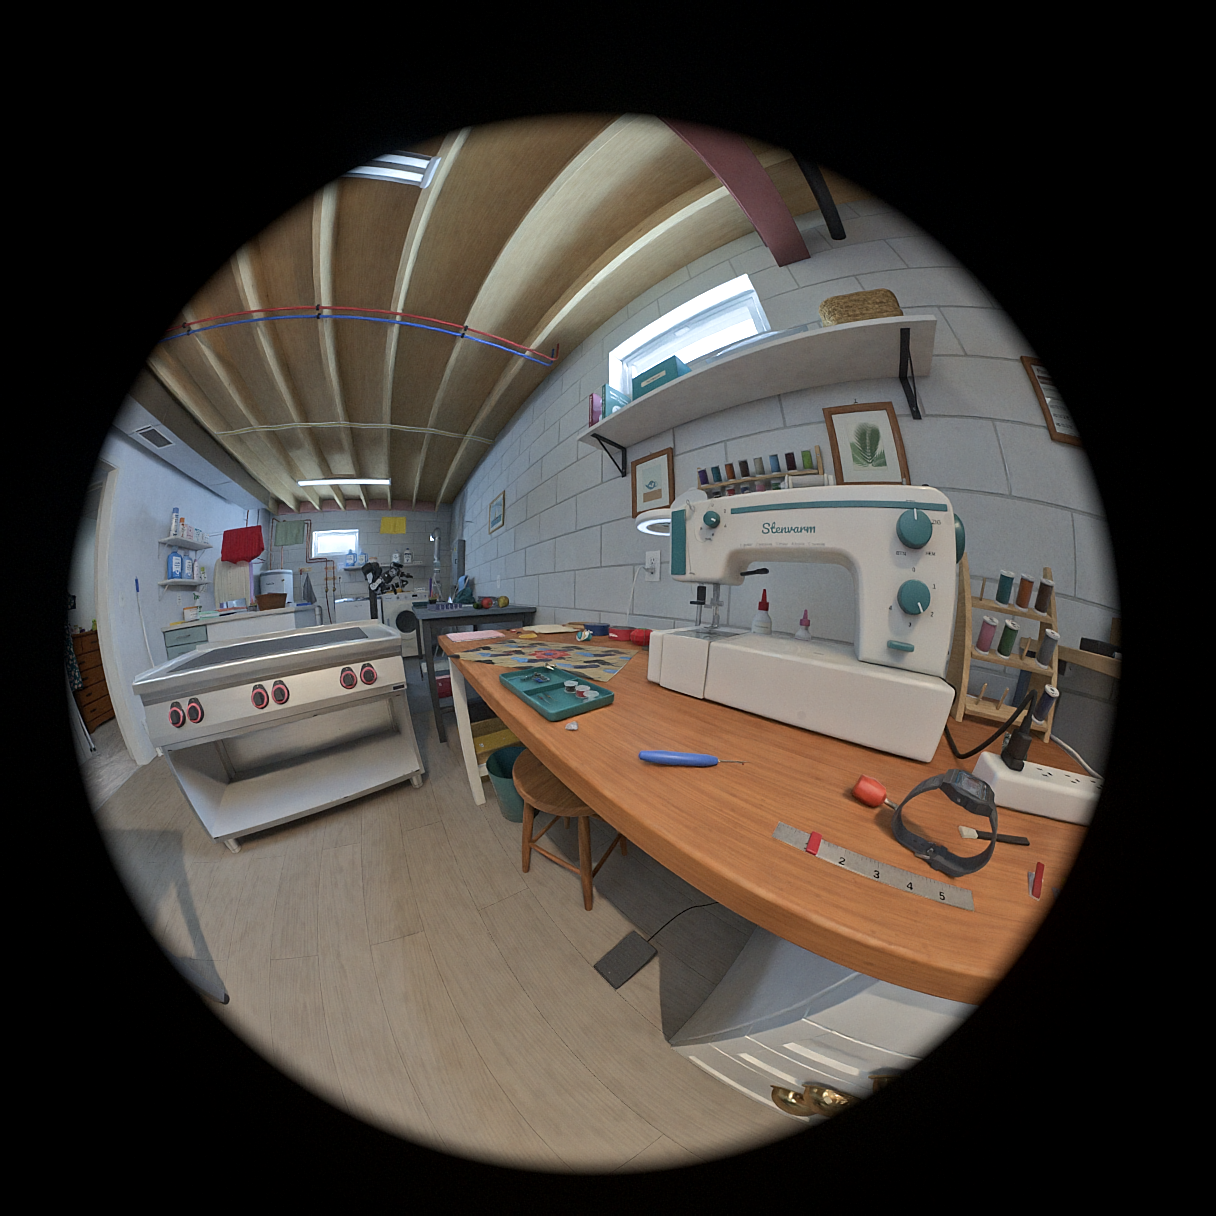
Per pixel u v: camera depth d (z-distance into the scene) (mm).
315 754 859
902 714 147
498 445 2113
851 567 232
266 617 1126
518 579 1889
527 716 297
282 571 2100
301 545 2481
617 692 380
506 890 600
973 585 206
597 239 332
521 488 1750
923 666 149
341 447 1570
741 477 639
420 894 510
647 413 698
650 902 575
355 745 1029
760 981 142
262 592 1911
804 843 105
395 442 1840
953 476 186
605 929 491
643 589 1006
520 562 1839
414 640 3377
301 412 846
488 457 2354
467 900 536
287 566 2381
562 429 1290
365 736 1125
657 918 517
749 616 700
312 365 555
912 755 134
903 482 146
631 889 627
